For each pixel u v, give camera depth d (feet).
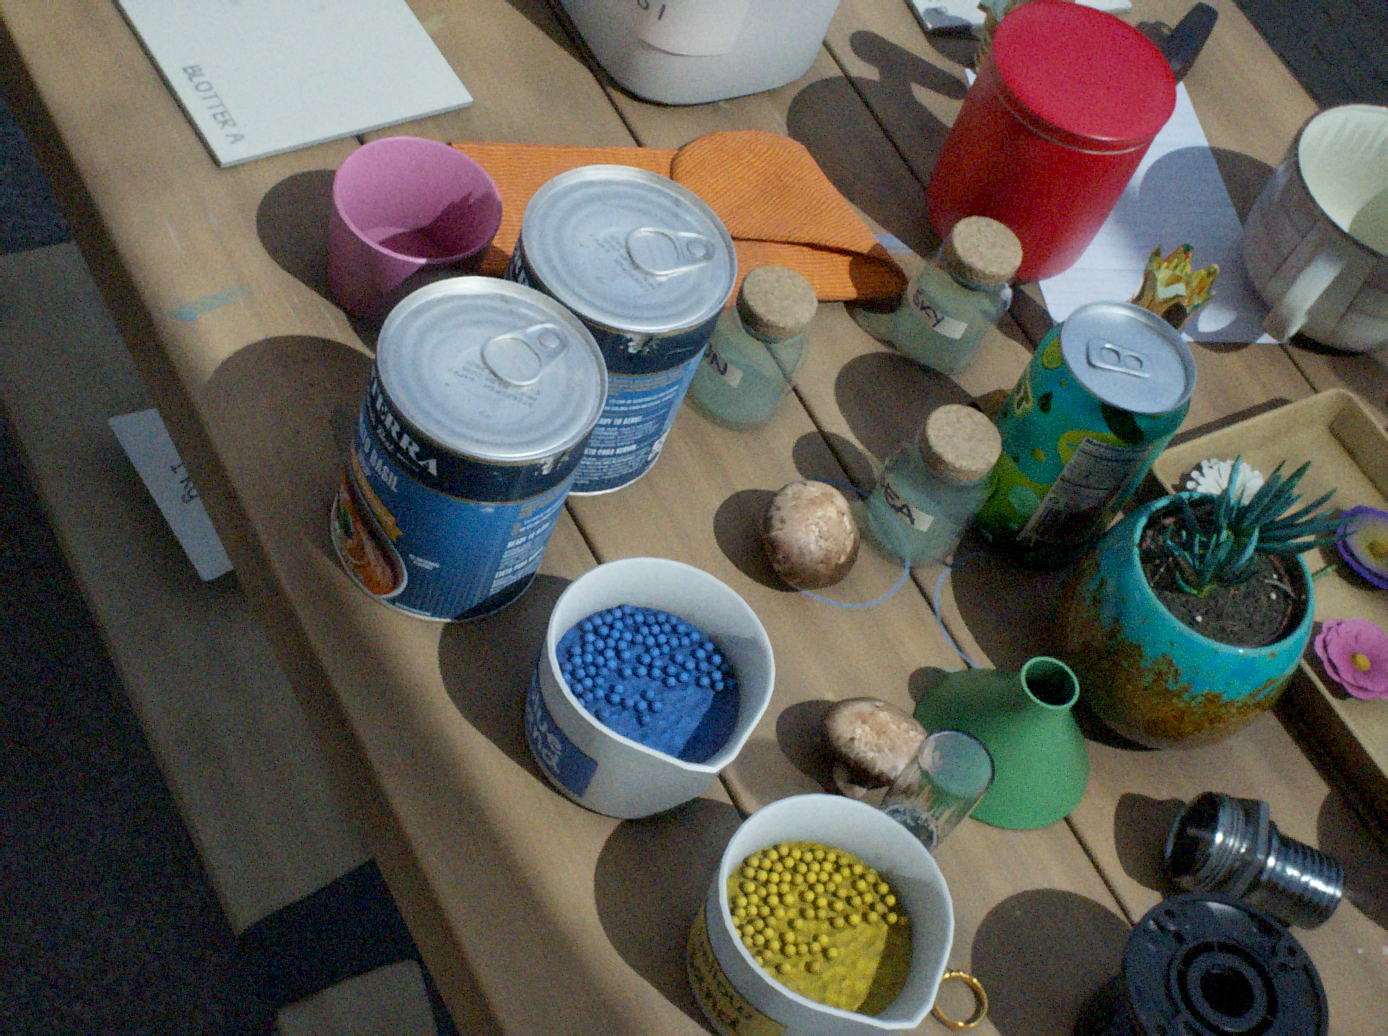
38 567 6.123
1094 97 3.529
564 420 2.968
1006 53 3.547
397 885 3.065
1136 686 3.207
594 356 3.039
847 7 4.117
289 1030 4.961
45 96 3.536
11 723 5.853
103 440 5.680
